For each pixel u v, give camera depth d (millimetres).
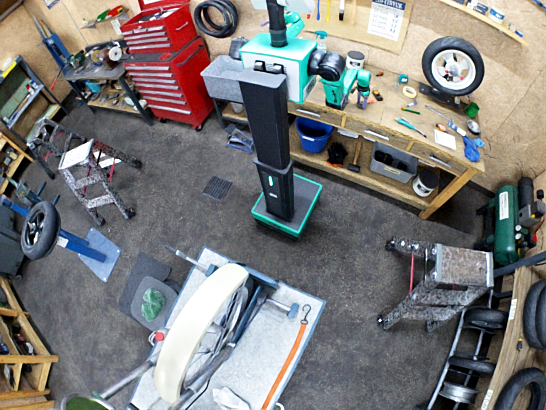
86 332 1746
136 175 2383
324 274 1815
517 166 1376
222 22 1623
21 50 1987
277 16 613
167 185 2279
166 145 2497
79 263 2041
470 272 988
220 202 2142
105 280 1938
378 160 1839
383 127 1254
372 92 1349
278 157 1093
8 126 2131
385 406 1337
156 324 1359
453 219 1855
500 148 1380
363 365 1504
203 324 559
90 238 2134
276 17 616
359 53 1397
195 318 561
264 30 1585
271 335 1033
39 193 2529
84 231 2186
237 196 2148
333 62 710
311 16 1314
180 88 1894
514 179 1498
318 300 1078
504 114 1132
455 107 1277
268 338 1028
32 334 1576
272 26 653
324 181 2125
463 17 794
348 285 1761
